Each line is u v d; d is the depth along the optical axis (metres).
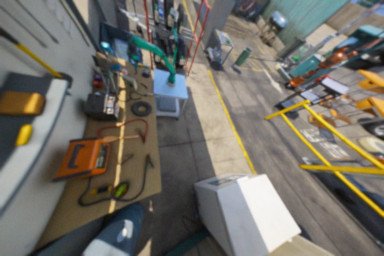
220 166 2.209
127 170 0.928
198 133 2.415
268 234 1.147
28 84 0.606
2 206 0.435
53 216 0.749
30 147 0.502
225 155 2.381
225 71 4.281
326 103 5.340
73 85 0.926
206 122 2.660
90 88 1.134
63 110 0.806
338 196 2.885
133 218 1.124
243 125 3.093
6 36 0.591
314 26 6.271
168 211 1.592
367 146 4.230
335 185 3.037
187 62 3.649
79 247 1.068
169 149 2.008
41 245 0.711
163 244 1.456
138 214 1.275
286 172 2.749
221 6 3.422
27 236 0.665
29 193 0.640
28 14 0.772
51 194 0.731
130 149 1.008
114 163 0.923
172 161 1.923
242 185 1.282
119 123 1.088
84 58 1.141
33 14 0.799
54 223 0.741
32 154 0.494
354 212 2.795
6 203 0.441
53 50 0.840
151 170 0.984
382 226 2.838
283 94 4.893
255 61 5.741
